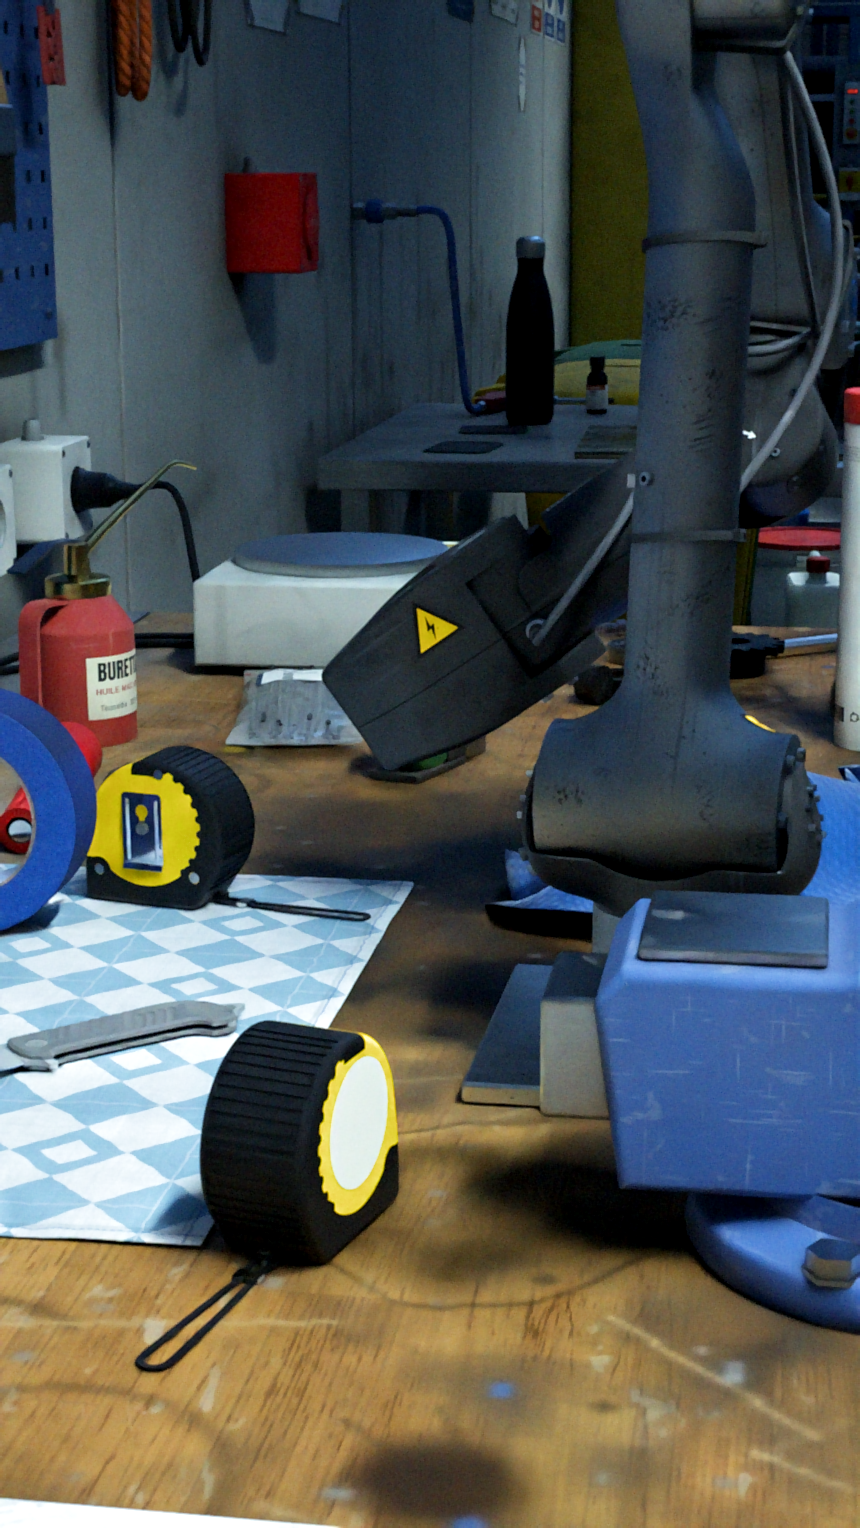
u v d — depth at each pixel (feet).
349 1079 2.799
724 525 3.296
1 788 4.969
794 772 3.289
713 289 3.251
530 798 3.379
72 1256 2.826
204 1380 2.535
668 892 2.911
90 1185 3.008
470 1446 2.399
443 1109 3.261
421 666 3.876
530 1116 3.233
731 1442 2.405
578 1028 2.775
